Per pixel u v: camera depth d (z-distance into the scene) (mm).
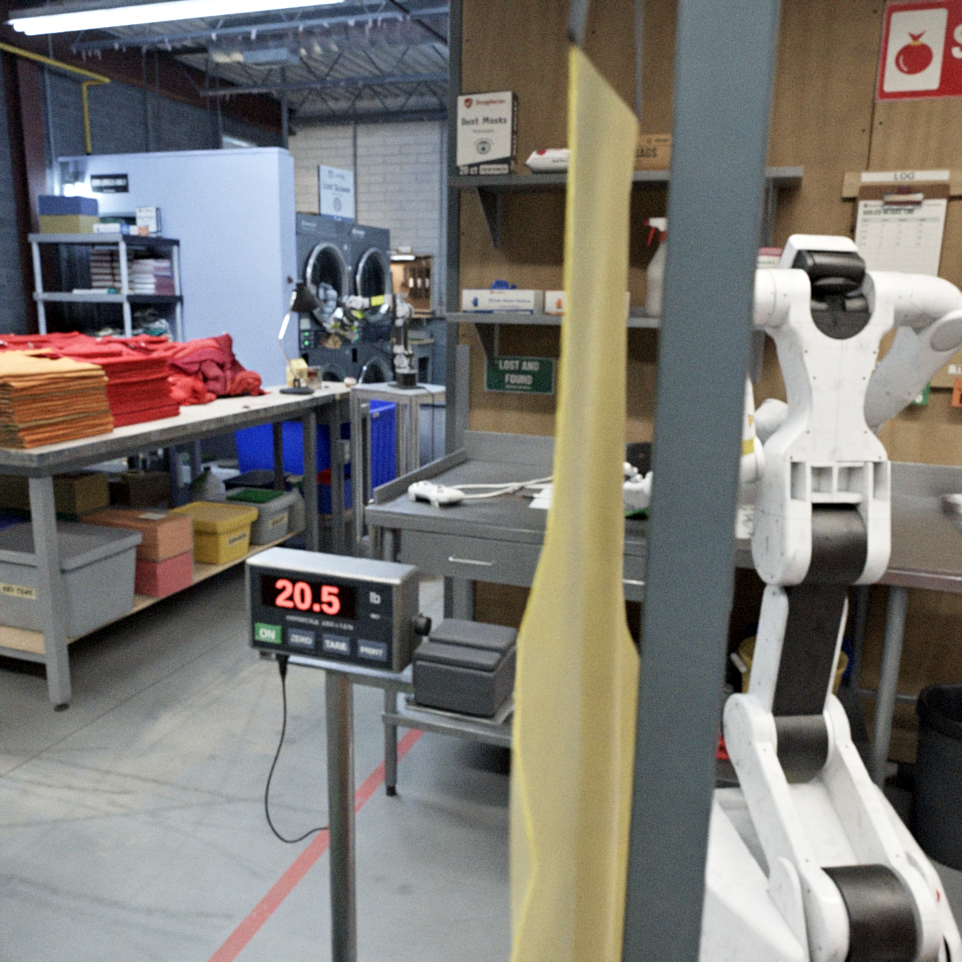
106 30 7243
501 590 2999
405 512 2209
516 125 2513
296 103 9950
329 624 1157
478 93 2477
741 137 359
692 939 440
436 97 8574
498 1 2617
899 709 2628
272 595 1178
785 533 1508
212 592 4067
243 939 1895
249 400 3970
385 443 5171
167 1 4741
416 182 9653
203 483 4350
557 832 406
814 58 2366
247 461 5173
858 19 2313
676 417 391
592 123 366
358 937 1907
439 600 4015
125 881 2074
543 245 2716
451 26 2679
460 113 2504
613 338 443
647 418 2712
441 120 9400
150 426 3168
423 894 2048
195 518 3747
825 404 1514
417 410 4073
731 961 1481
